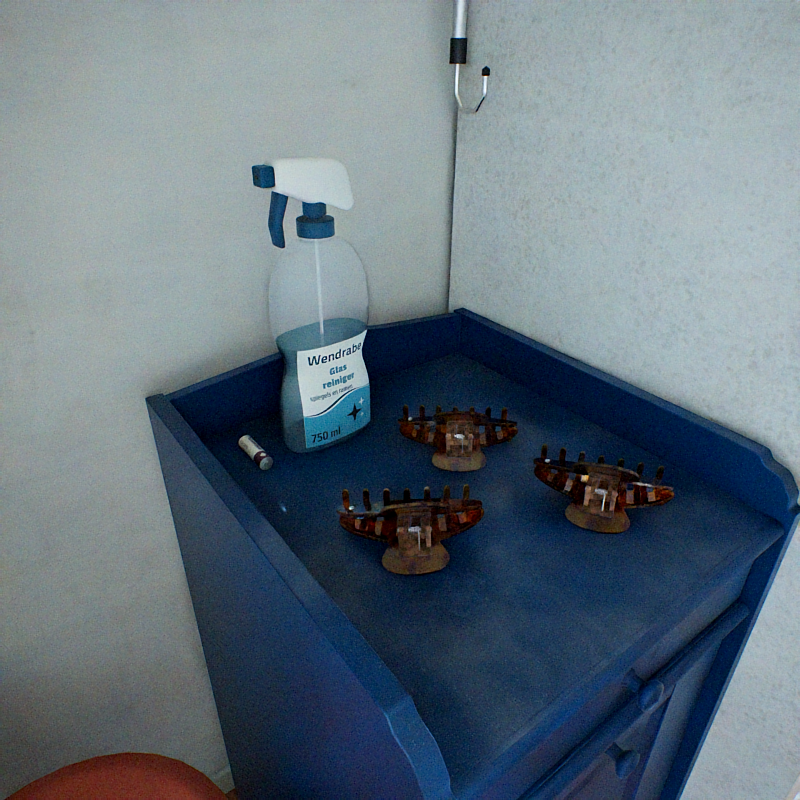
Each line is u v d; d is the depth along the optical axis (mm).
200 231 628
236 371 640
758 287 523
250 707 632
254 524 445
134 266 603
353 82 663
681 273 575
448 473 591
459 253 816
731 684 666
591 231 640
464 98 728
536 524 529
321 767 464
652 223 583
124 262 595
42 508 645
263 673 533
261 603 465
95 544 699
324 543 506
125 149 557
